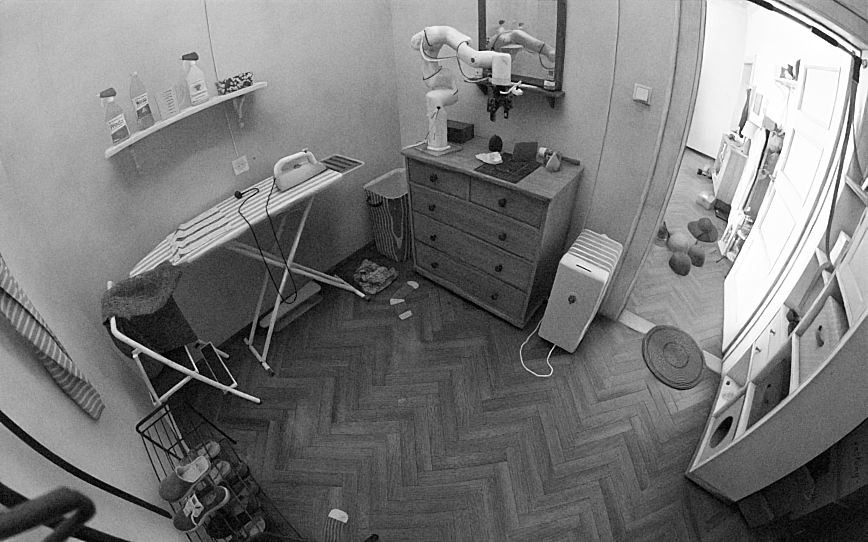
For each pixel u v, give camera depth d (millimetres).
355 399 1588
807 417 476
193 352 1648
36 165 595
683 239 2294
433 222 1871
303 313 2038
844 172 494
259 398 1569
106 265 1063
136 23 706
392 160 2352
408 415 1517
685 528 846
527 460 1300
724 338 1613
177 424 1380
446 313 2016
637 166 1342
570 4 1081
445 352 1799
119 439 720
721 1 2512
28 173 568
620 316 1900
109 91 729
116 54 712
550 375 1641
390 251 2360
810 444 449
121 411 881
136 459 743
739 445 760
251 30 1165
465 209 1649
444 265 2012
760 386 872
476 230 1677
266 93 1416
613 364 1647
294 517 1095
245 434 1397
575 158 1555
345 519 1104
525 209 1406
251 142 1486
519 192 1381
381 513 1141
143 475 709
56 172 700
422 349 1820
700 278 2111
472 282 1921
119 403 907
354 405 1561
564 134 1522
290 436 1413
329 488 1222
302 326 1964
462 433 1434
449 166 1536
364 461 1333
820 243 691
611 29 1041
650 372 1568
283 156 1675
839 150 511
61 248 825
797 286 857
